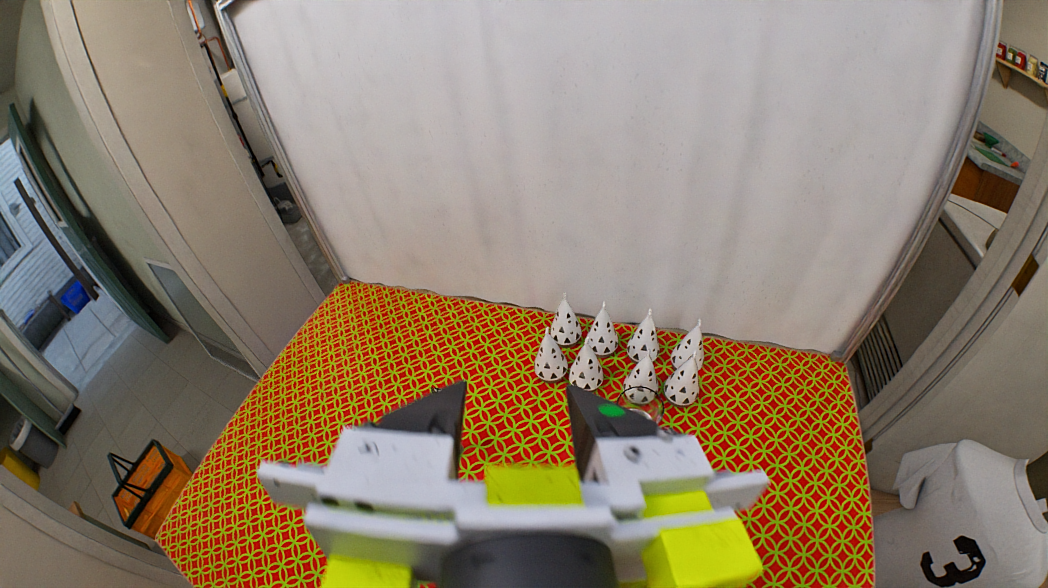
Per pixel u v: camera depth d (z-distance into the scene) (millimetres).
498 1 436
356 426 131
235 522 547
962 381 545
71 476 1263
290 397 767
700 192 549
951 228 768
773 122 430
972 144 1100
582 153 576
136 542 978
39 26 440
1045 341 332
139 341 2178
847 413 557
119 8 480
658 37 409
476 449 642
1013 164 908
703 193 548
